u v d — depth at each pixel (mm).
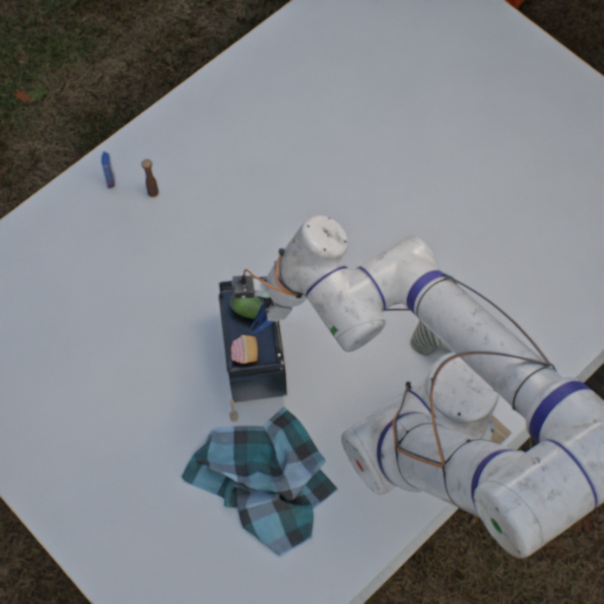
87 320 2769
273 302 2323
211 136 3004
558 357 2728
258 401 2678
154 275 2824
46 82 4059
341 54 3123
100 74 4069
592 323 2768
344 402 2677
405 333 2755
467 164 2967
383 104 3050
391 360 2724
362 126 3019
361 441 2340
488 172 2957
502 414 2665
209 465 2569
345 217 2897
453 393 2372
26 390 2689
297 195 2925
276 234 2875
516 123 3024
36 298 2795
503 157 2977
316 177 2949
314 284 2182
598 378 3562
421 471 2113
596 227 2885
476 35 3152
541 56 3121
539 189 2934
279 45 3136
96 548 2525
